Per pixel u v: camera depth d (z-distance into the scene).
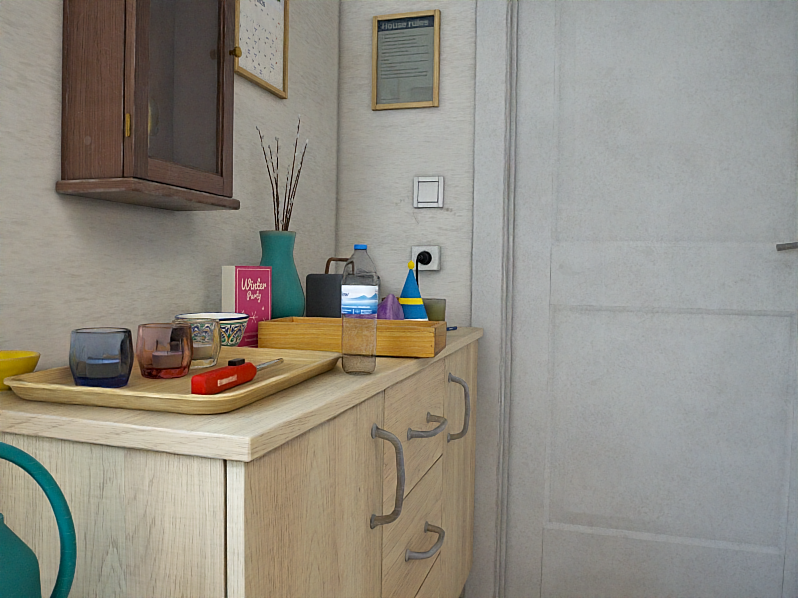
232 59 1.066
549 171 1.738
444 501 1.345
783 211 1.583
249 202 1.374
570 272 1.732
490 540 1.733
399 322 1.201
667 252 1.660
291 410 0.651
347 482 0.798
